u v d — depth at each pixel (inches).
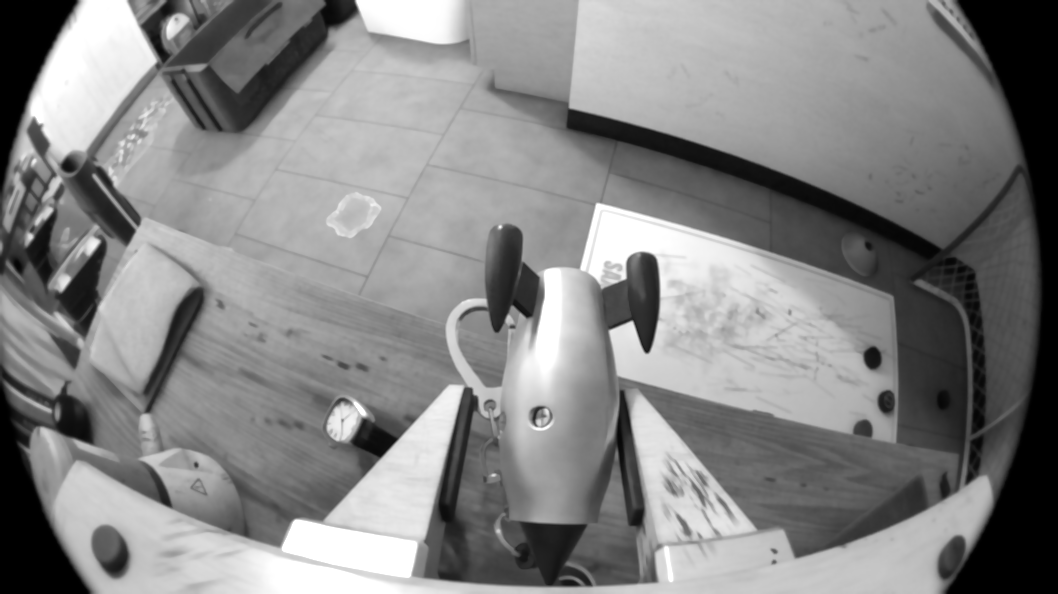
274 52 59.89
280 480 12.76
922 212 45.50
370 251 52.91
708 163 57.60
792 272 50.83
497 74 62.56
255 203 56.93
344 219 55.08
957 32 19.01
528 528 2.86
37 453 4.87
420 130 61.59
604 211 54.69
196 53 58.80
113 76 63.26
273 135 62.97
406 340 14.96
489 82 66.06
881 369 44.55
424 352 14.77
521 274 3.55
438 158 59.07
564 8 48.81
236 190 58.25
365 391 14.18
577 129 60.85
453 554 11.92
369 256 52.61
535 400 3.05
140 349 13.90
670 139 56.42
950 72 25.82
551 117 62.27
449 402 3.56
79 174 29.48
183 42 77.73
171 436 13.14
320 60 71.55
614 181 57.00
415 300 50.04
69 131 55.19
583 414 2.98
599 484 2.90
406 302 49.95
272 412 13.78
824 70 37.15
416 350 14.80
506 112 62.83
